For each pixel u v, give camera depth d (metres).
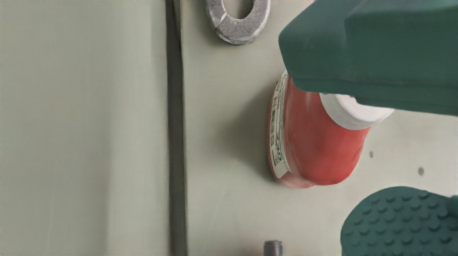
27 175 0.095
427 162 0.431
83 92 0.141
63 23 0.123
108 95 0.177
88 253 0.141
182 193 0.645
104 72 0.171
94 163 0.152
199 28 0.437
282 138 0.332
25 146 0.095
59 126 0.117
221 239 0.419
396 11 0.081
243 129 0.429
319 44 0.100
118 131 0.194
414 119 0.435
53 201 0.111
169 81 0.474
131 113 0.229
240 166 0.426
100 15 0.167
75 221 0.128
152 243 0.297
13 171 0.089
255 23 0.423
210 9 0.423
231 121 0.429
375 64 0.088
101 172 0.161
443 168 0.431
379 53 0.086
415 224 0.123
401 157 0.431
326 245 0.421
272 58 0.436
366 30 0.086
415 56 0.080
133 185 0.229
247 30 0.422
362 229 0.131
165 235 0.384
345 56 0.094
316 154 0.280
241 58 0.435
